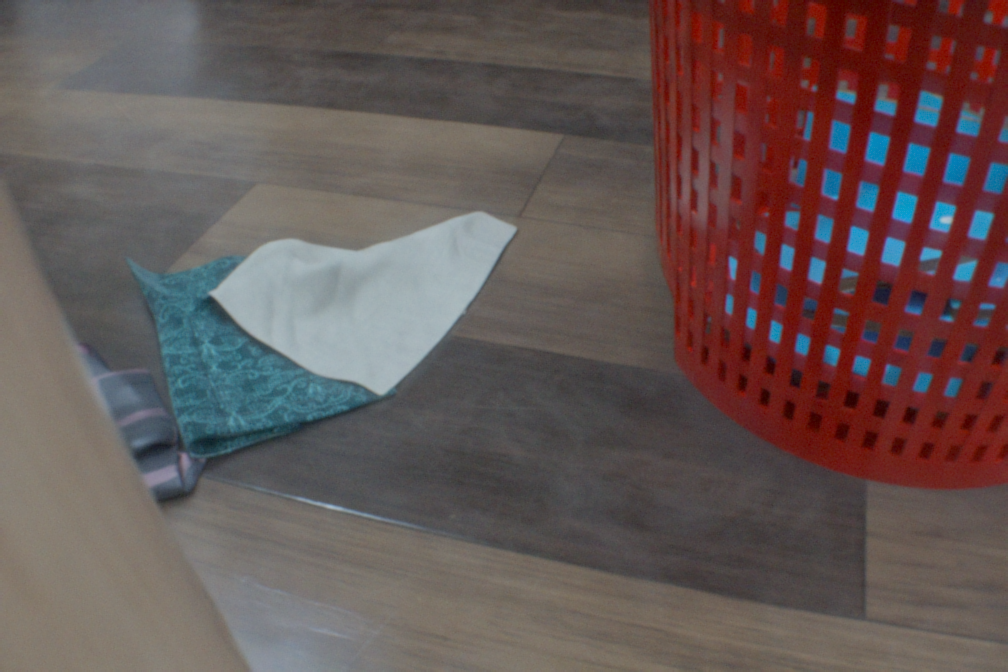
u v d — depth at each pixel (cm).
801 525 51.4
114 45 119.6
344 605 47.2
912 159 68.5
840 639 45.1
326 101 100.3
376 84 104.1
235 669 9.6
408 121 95.5
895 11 35.8
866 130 40.1
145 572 7.7
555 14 124.9
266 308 64.6
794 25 39.6
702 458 55.9
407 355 63.6
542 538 50.9
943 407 48.6
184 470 54.3
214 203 81.8
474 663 44.4
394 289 68.7
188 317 63.6
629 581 48.5
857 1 36.7
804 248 46.4
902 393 48.7
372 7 128.5
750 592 47.7
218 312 65.2
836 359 54.0
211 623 9.0
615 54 111.9
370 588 48.1
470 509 52.7
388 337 65.1
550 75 106.0
